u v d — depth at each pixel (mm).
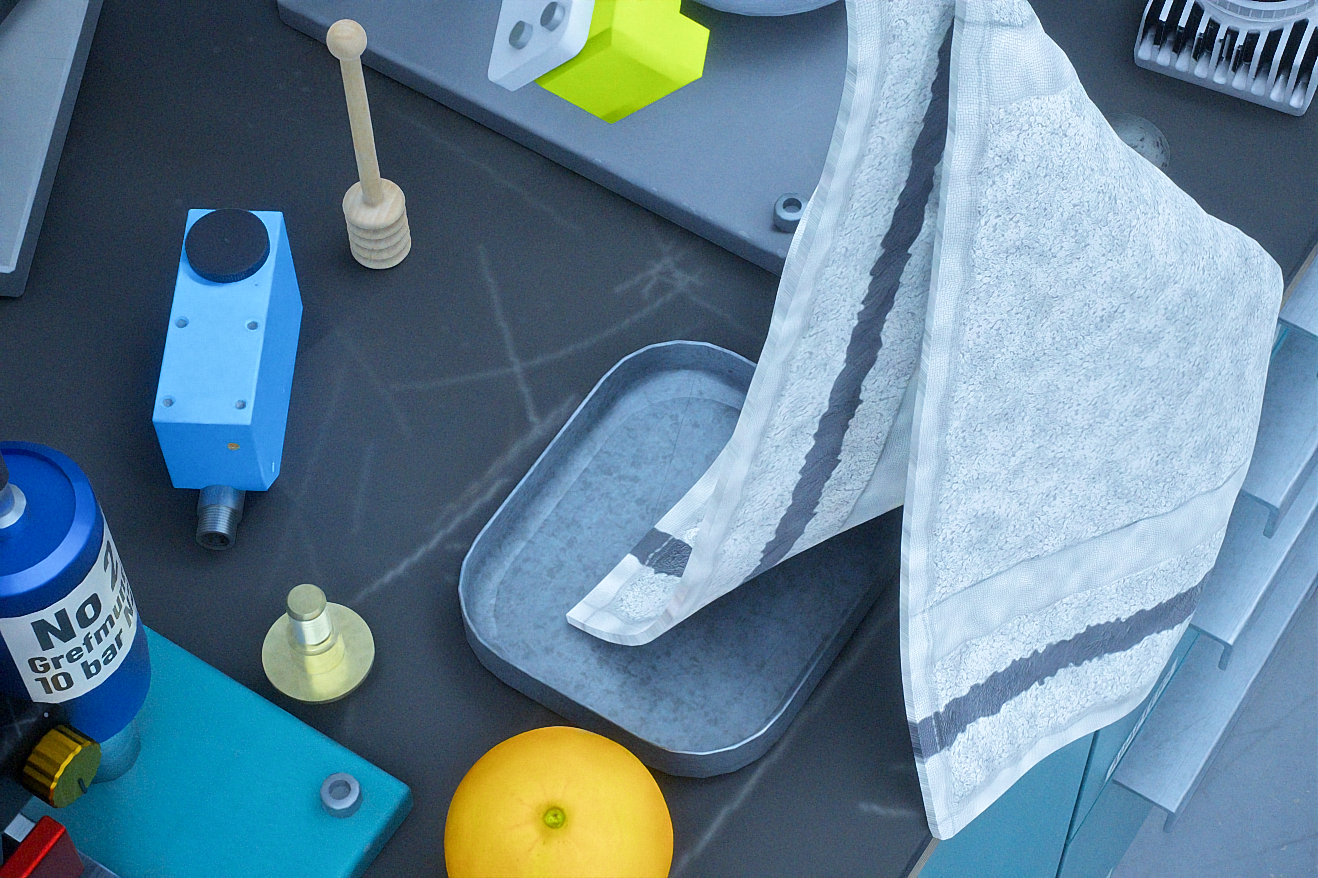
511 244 925
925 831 808
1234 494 843
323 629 806
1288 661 1731
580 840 737
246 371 835
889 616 846
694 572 778
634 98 557
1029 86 663
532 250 923
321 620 802
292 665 824
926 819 809
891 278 723
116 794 803
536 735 761
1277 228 922
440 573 857
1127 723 1260
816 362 731
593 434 878
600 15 543
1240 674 1343
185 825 798
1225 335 781
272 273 855
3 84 943
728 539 775
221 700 819
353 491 874
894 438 781
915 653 784
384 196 903
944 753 803
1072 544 805
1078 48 966
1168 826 1319
